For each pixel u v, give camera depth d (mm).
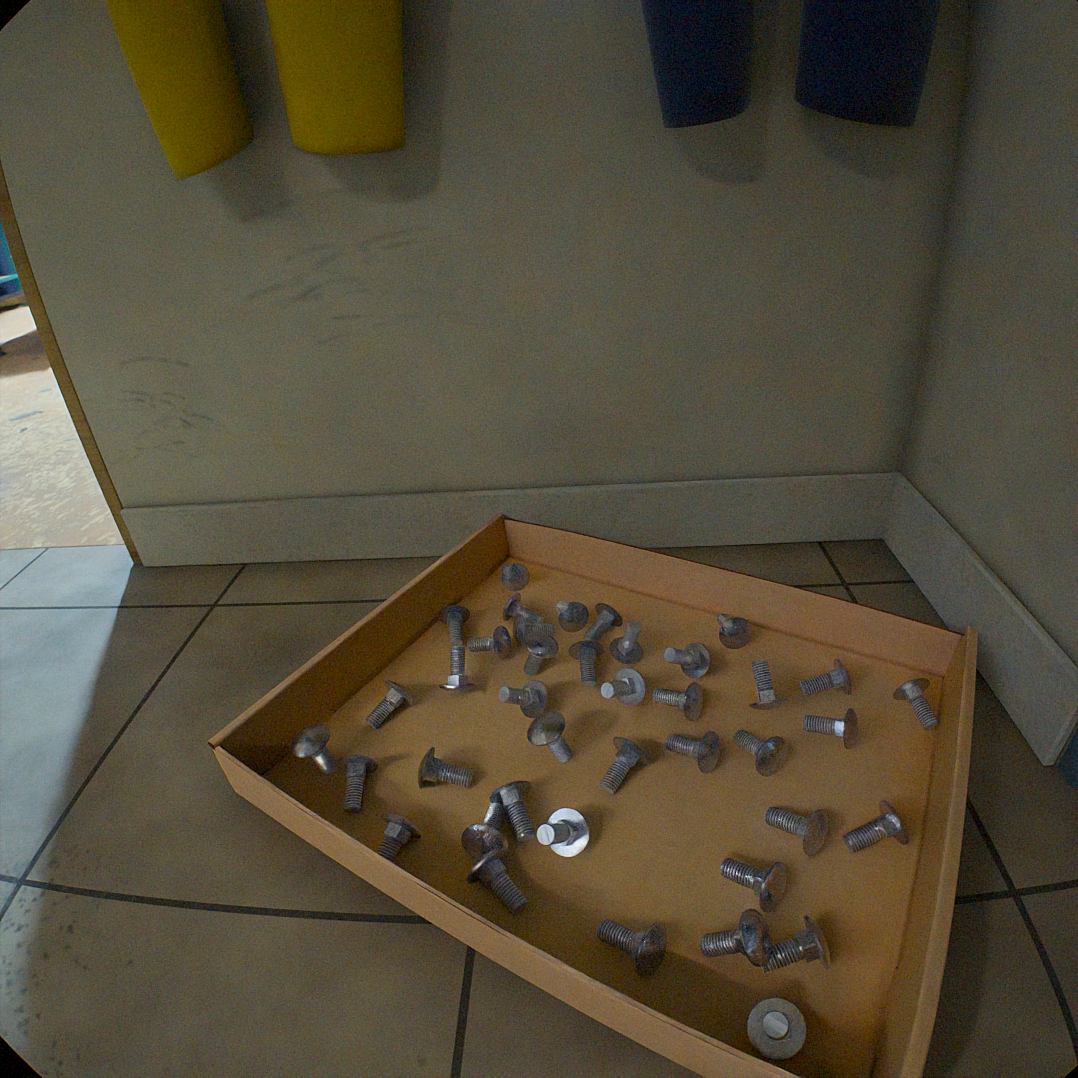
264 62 487
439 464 678
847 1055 287
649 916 363
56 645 626
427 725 506
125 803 453
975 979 311
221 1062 300
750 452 659
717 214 543
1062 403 409
